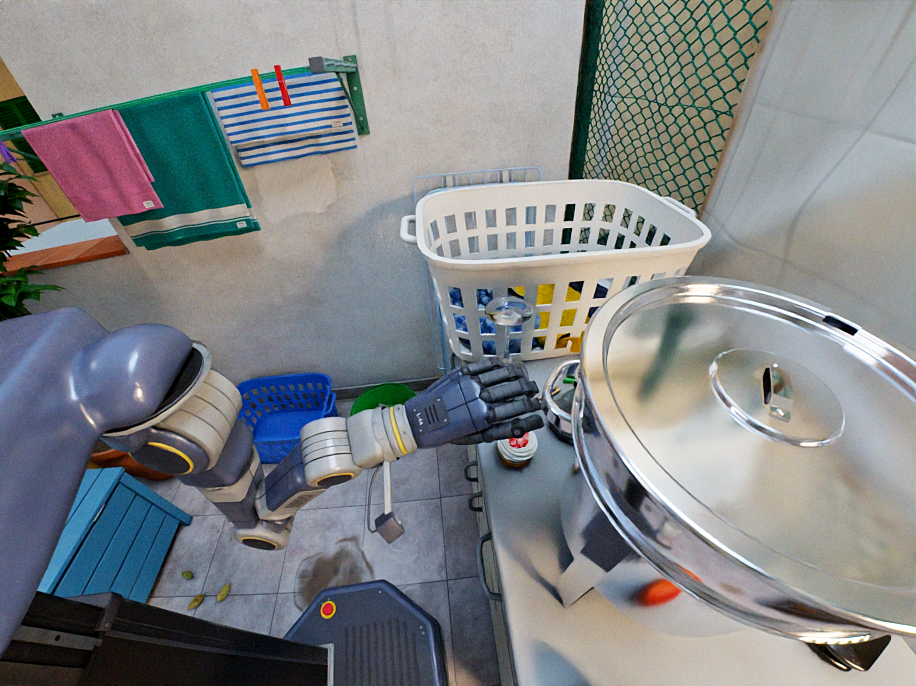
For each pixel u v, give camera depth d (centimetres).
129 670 32.3
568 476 33.7
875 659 28.4
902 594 10.7
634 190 77.5
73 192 85.0
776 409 18.5
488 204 83.3
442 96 100.8
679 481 16.5
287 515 47.1
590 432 21.6
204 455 31.7
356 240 130.4
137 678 32.9
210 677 43.3
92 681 28.3
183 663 39.6
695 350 23.6
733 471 16.5
